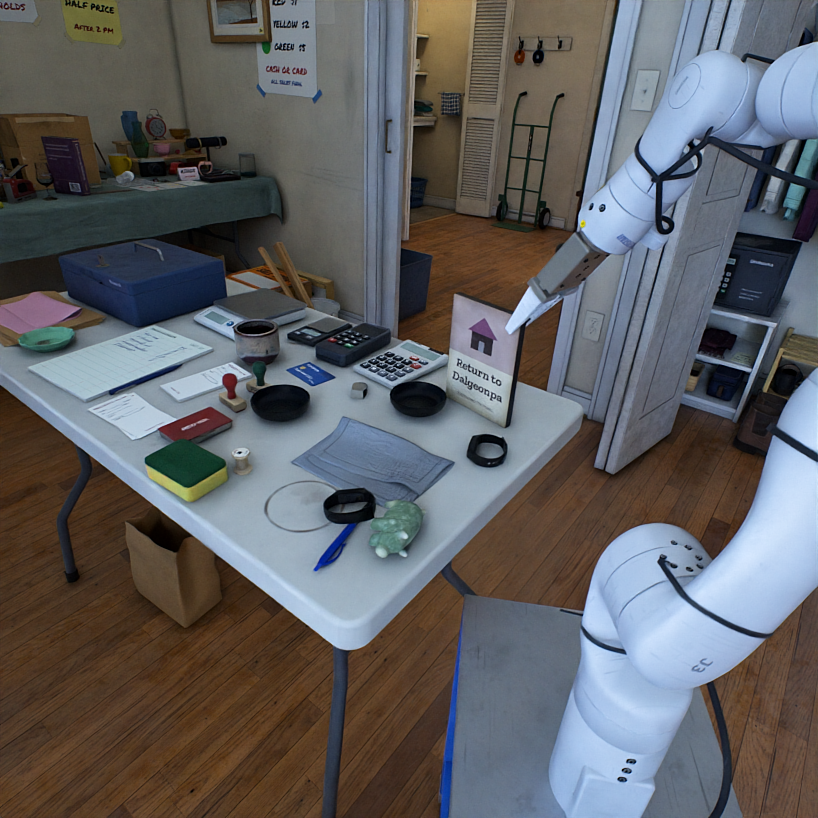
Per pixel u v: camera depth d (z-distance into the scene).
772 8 1.417
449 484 0.771
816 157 1.860
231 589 1.522
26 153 2.398
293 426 0.884
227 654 1.352
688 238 1.633
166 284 1.210
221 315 1.215
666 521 1.829
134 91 3.042
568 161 5.228
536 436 0.884
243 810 1.067
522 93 5.148
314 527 0.687
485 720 0.645
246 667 1.324
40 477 1.906
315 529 0.684
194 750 1.158
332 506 0.719
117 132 3.045
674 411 2.197
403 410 0.903
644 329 1.755
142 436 0.840
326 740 1.185
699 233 1.672
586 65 4.834
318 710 1.241
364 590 0.606
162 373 1.013
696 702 0.673
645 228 0.622
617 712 0.467
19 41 2.585
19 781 1.095
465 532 0.709
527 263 4.419
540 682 0.688
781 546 0.354
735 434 2.312
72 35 2.736
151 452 0.810
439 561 0.673
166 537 1.541
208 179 2.804
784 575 0.360
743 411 2.482
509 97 5.343
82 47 2.786
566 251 0.681
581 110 4.993
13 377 0.990
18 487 1.857
